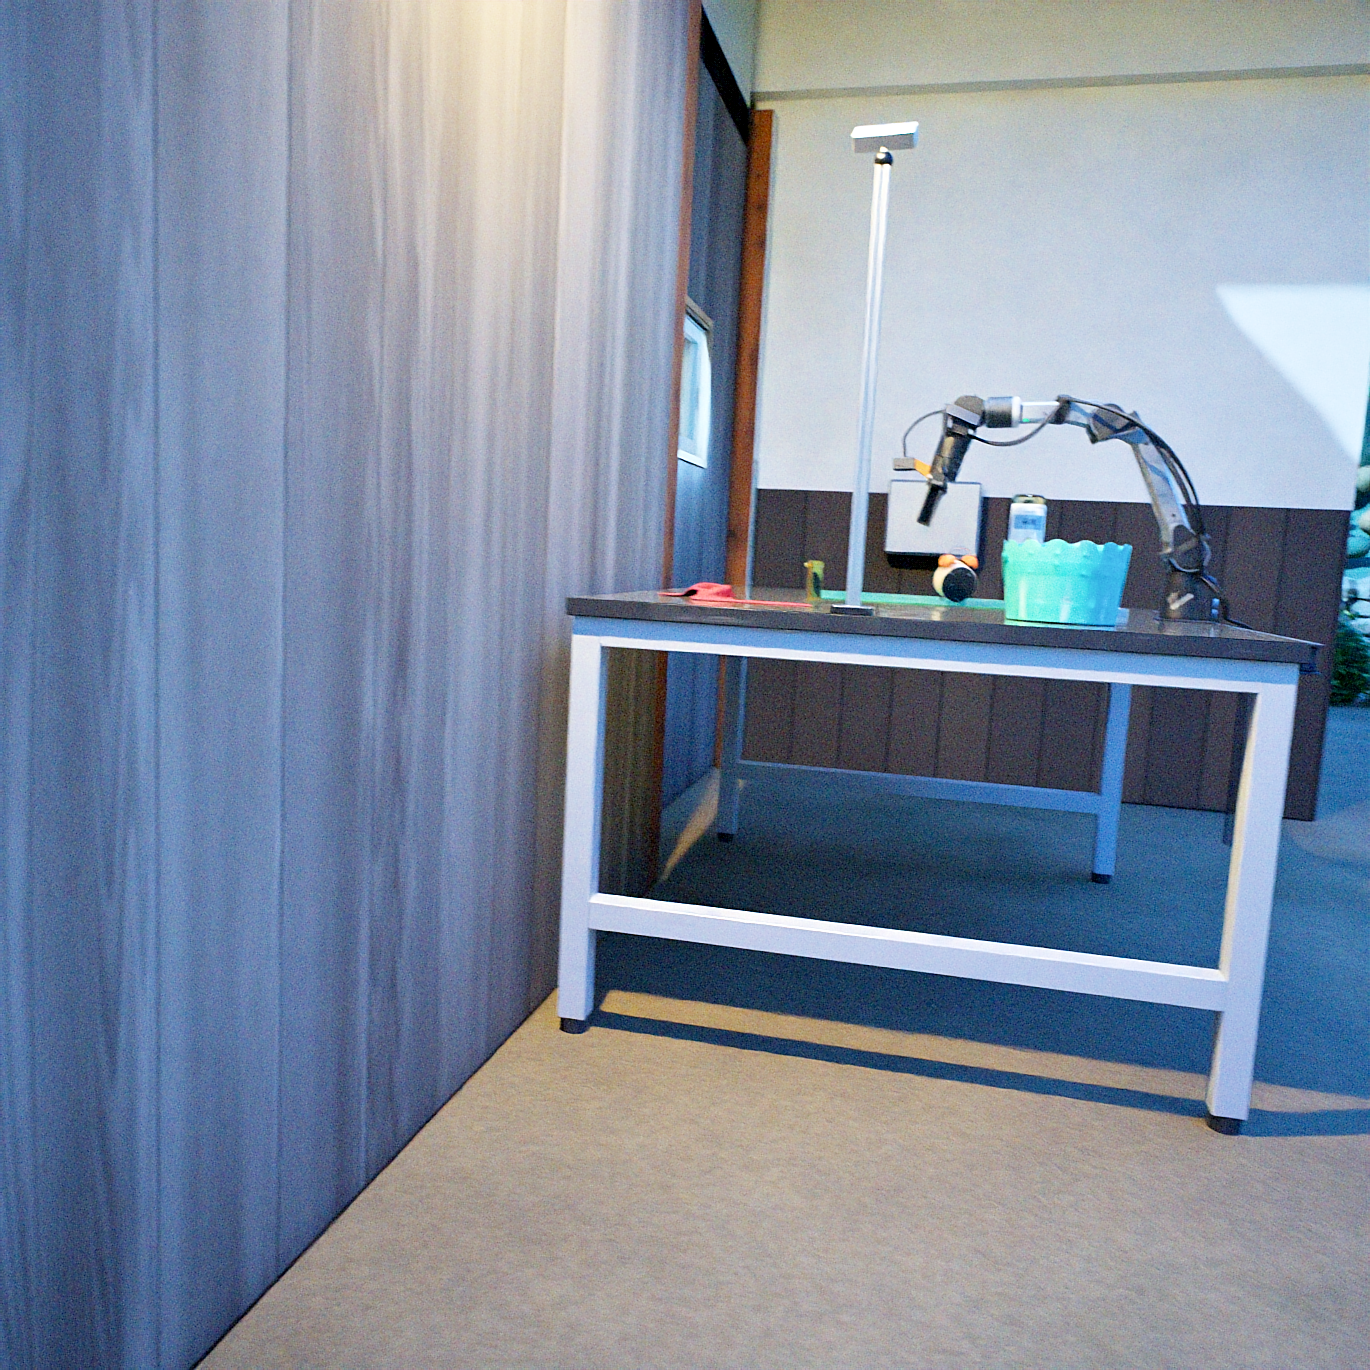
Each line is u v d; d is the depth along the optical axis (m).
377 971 1.337
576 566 1.922
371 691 1.272
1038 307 3.805
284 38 1.025
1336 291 3.587
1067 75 3.635
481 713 1.577
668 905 1.783
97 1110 0.897
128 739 0.899
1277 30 3.480
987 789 2.909
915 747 4.052
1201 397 3.712
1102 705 3.884
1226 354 3.681
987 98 3.777
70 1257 0.881
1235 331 3.668
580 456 1.899
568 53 1.705
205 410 0.959
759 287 3.938
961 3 3.689
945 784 2.932
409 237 1.276
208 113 0.934
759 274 3.933
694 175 3.222
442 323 1.371
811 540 4.067
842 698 4.098
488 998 1.687
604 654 1.765
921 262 3.881
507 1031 1.773
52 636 0.815
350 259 1.161
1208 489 3.735
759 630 1.677
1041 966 1.632
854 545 1.652
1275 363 3.649
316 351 1.114
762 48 3.854
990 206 3.809
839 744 4.118
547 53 1.626
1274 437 3.672
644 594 1.999
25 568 0.787
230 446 0.995
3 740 0.780
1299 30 3.466
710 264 3.495
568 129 1.729
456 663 1.485
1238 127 3.607
